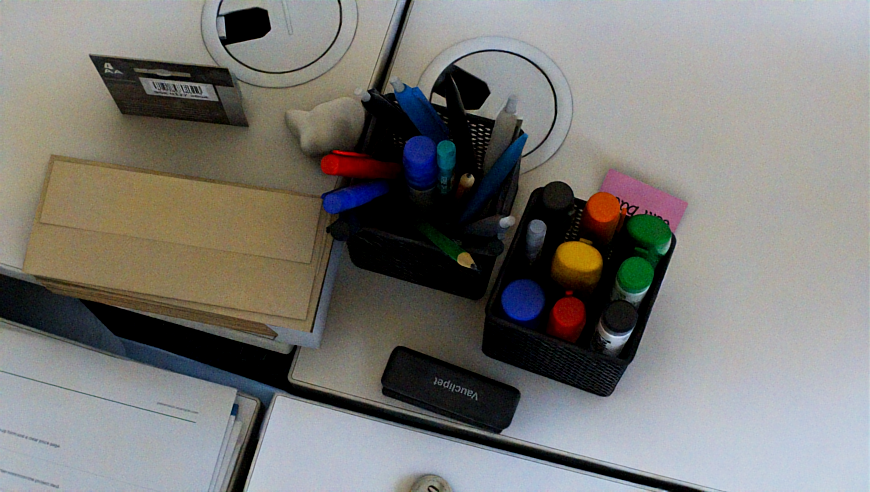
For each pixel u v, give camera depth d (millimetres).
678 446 871
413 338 891
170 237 836
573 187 917
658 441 872
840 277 899
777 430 873
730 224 909
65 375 892
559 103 930
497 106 931
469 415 849
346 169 783
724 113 930
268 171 905
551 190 770
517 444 878
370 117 1029
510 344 838
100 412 885
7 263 891
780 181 917
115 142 912
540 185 917
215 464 874
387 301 898
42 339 898
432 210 858
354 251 872
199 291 828
